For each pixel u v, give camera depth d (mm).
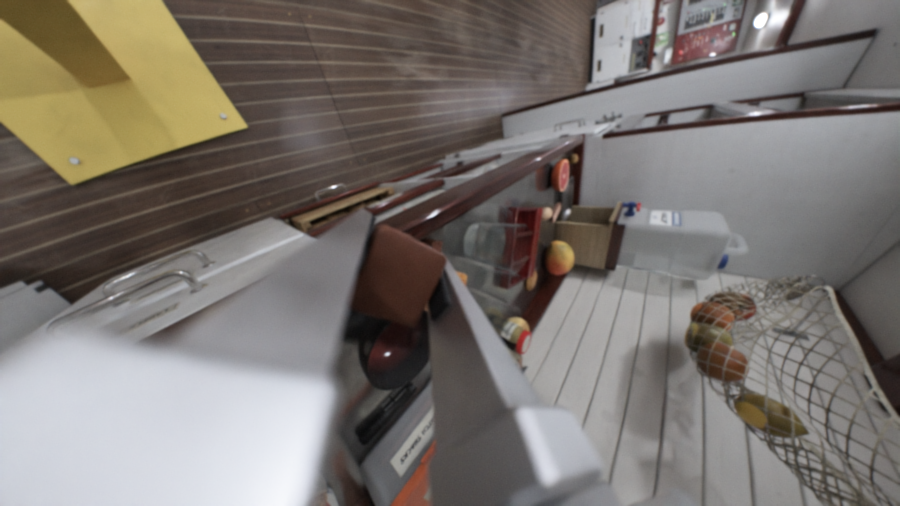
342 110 970
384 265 58
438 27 1235
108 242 569
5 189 422
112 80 498
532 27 1969
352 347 306
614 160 825
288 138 848
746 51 2267
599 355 623
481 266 523
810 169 513
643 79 1214
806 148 501
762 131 544
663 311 693
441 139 1444
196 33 604
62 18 303
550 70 2423
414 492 311
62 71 441
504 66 1778
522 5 1784
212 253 476
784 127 512
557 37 2393
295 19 771
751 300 432
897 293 420
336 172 1011
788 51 827
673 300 719
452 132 1504
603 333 681
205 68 631
